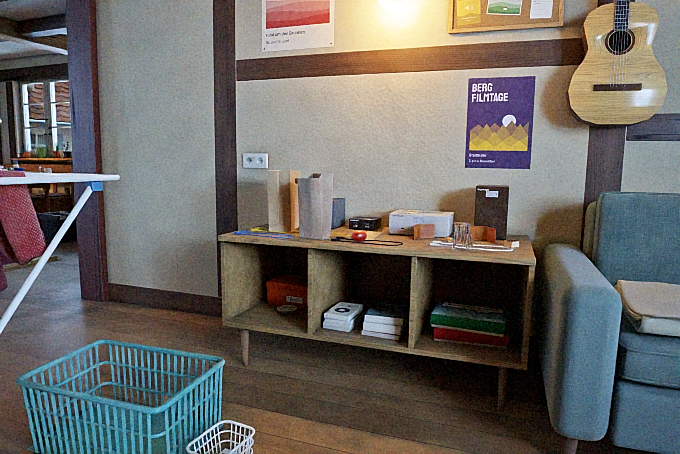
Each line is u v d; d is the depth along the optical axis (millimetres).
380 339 1903
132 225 2943
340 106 2388
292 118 2485
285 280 2381
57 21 4578
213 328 2616
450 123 2216
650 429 1304
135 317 2772
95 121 2899
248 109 2567
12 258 961
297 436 1587
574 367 1337
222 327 2635
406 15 2222
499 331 1792
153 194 2857
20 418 1644
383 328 1911
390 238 2009
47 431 1571
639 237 1726
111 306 2972
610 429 1356
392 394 1893
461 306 1994
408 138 2292
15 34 4750
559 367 1370
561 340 1360
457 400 1848
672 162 1929
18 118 6679
